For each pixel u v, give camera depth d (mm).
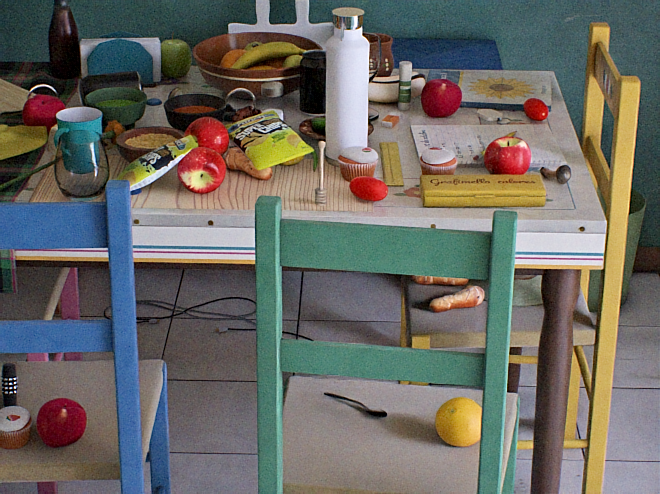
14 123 2974
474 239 2176
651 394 3592
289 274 4162
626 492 3221
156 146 2766
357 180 2630
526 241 2593
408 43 3881
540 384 2752
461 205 2618
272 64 3129
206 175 2642
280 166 2782
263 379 2302
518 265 2611
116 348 2341
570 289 2660
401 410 2623
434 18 3931
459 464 2472
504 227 2150
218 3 3928
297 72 3041
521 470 3294
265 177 2704
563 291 2659
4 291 2646
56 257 2624
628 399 3571
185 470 3283
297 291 4068
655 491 3226
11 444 2494
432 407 2633
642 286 4112
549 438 2784
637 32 3935
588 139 3090
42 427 2487
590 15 3920
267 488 2378
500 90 3135
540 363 2739
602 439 2988
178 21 3949
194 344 3796
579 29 3935
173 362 3712
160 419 2791
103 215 2265
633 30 3933
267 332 2269
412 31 3946
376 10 3926
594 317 3946
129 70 3159
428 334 2882
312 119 2927
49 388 2681
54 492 3065
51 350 2351
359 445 2521
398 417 2602
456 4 3915
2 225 2264
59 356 3172
